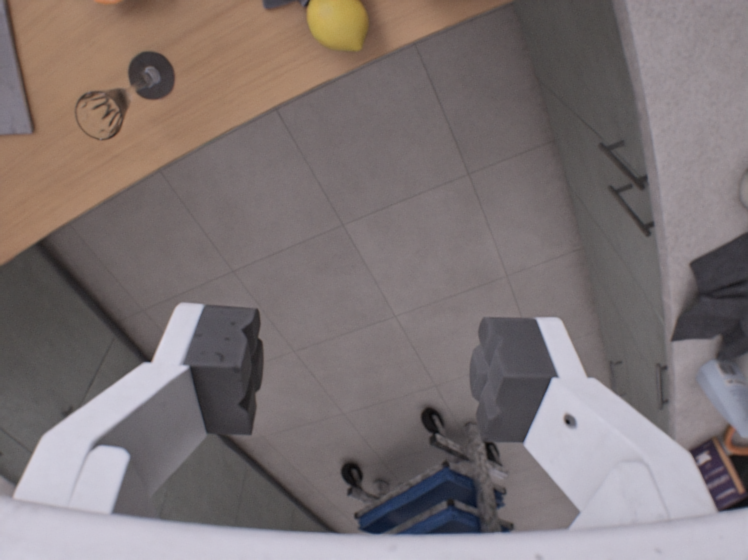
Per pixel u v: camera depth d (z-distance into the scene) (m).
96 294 1.901
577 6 0.764
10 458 1.275
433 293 1.896
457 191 1.645
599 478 0.073
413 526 2.034
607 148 0.834
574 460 0.077
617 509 0.060
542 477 2.692
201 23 0.504
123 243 1.759
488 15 1.312
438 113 1.488
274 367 2.134
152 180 1.613
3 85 0.522
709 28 0.510
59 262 1.808
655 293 0.974
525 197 1.655
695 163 0.617
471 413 2.324
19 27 0.491
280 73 0.539
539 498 2.839
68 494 0.055
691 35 0.517
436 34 1.348
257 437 2.437
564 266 1.823
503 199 1.661
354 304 1.927
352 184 1.631
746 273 0.695
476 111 1.483
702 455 0.998
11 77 0.517
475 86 1.437
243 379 0.079
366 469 2.602
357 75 1.421
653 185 0.662
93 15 0.491
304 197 1.658
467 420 2.355
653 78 0.552
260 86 0.548
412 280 1.860
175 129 0.576
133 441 0.069
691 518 0.050
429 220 1.710
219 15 0.499
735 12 0.495
